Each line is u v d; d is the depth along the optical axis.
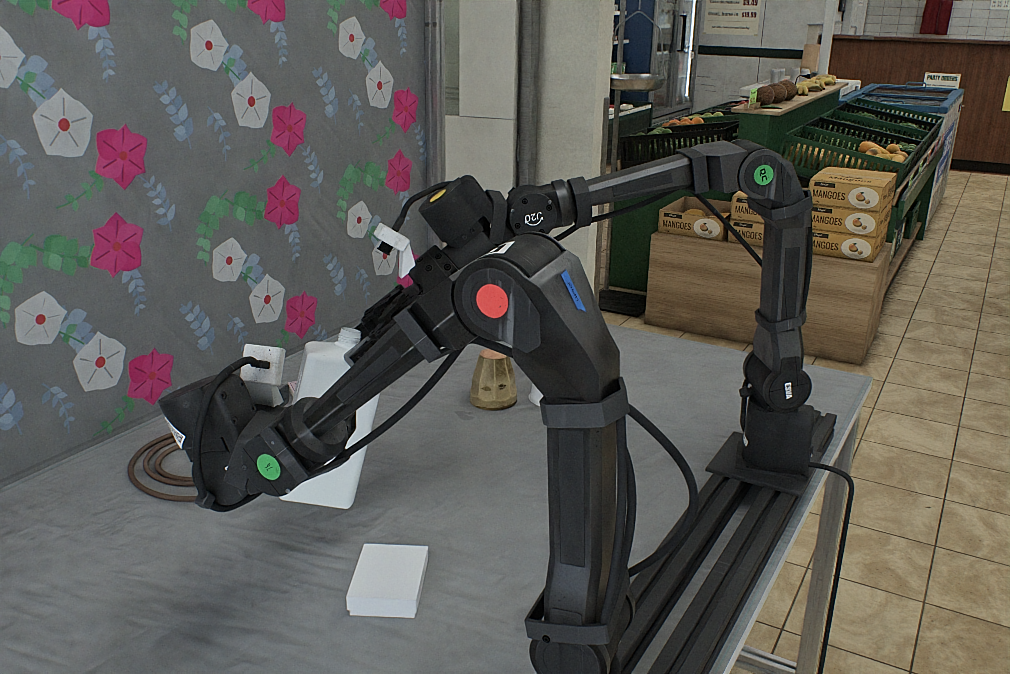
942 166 6.409
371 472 1.284
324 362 1.034
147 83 1.305
